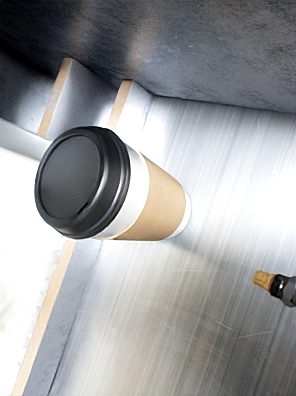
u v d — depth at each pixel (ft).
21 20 0.891
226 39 0.643
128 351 0.982
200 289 0.910
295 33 0.555
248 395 0.803
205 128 0.993
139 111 1.079
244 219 0.886
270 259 0.835
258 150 0.902
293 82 0.713
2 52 1.167
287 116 0.880
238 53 0.677
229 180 0.926
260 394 0.790
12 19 0.905
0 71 1.177
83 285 1.089
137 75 0.988
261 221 0.863
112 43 0.835
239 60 0.702
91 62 1.015
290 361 0.772
